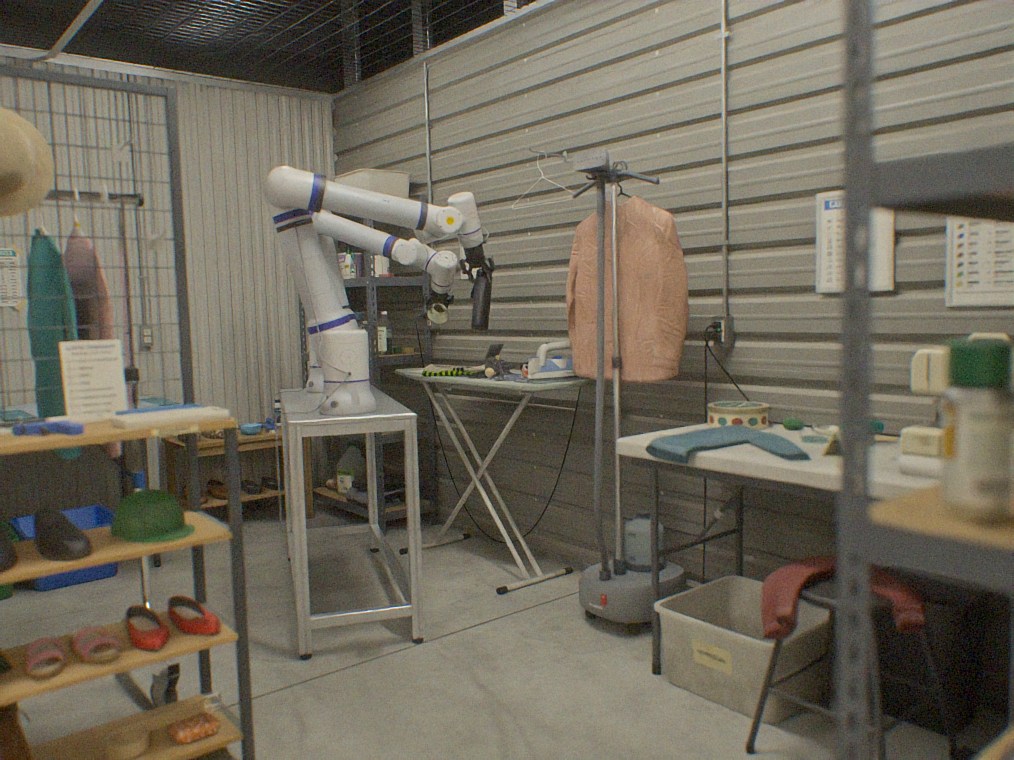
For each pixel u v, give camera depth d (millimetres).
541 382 3184
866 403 889
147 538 2004
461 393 4263
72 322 2147
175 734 2058
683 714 2342
